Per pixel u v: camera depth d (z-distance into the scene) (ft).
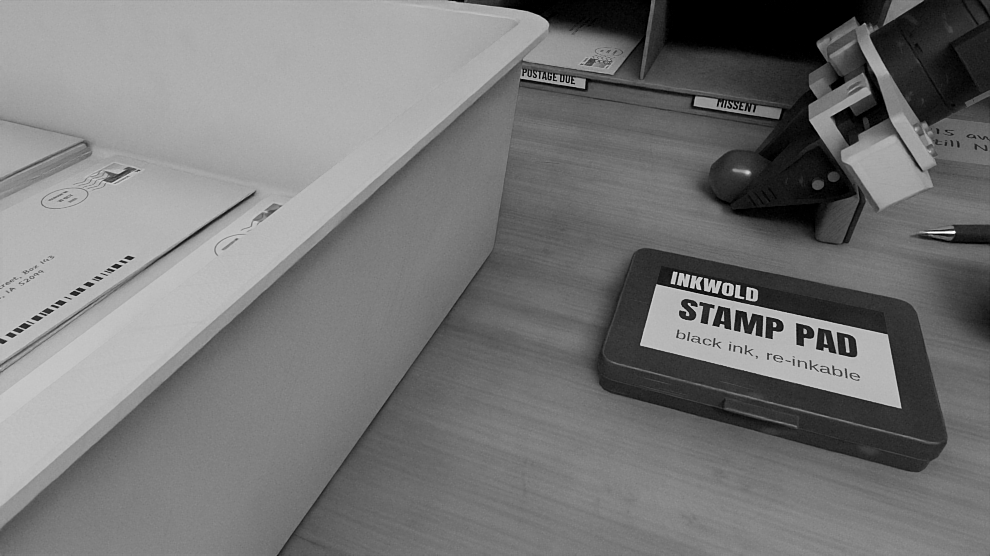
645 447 0.790
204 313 0.390
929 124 1.043
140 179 1.243
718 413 0.816
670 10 1.778
